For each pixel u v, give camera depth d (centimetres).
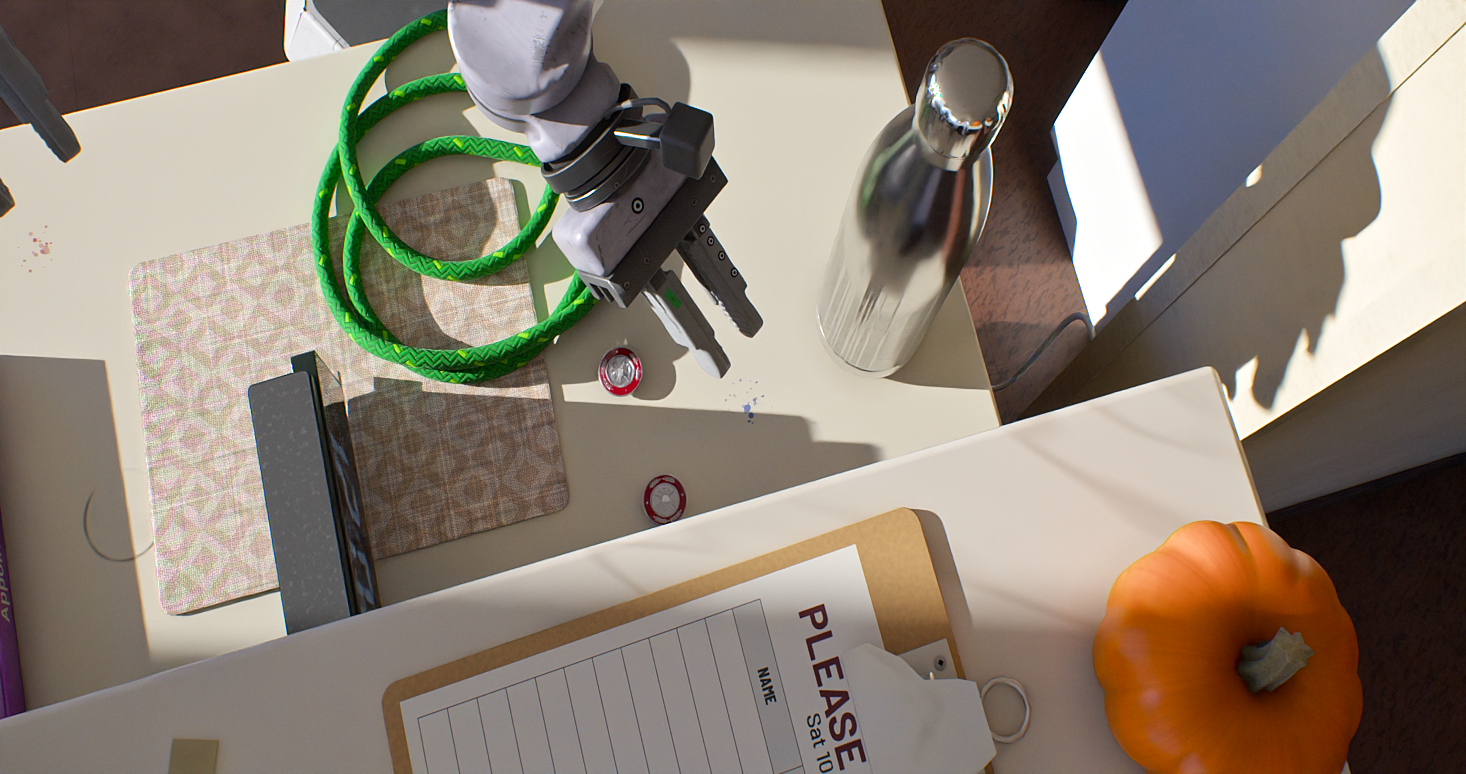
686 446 84.1
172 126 88.3
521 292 86.1
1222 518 54.6
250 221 86.7
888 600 52.6
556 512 82.5
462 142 87.7
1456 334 69.6
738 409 85.0
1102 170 156.2
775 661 51.7
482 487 82.5
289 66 90.0
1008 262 171.6
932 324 87.3
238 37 174.6
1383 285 65.7
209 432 82.5
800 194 89.4
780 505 53.7
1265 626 46.8
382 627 51.5
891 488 54.2
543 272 86.9
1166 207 142.4
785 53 92.3
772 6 93.3
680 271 87.4
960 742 49.8
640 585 52.5
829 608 52.3
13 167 86.9
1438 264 61.2
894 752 50.4
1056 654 52.7
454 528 81.7
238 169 87.7
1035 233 173.0
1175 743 46.2
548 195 86.6
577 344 85.6
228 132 88.4
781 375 85.8
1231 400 82.5
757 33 92.6
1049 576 53.5
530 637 51.4
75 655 78.6
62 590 79.6
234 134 88.4
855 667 51.5
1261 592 46.7
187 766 49.6
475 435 83.4
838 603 52.4
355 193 84.8
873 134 90.9
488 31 64.4
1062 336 169.2
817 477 84.0
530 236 86.0
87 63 172.4
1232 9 122.5
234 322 84.5
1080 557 53.8
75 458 81.9
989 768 51.0
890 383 86.0
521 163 88.3
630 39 91.9
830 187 89.6
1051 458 54.9
